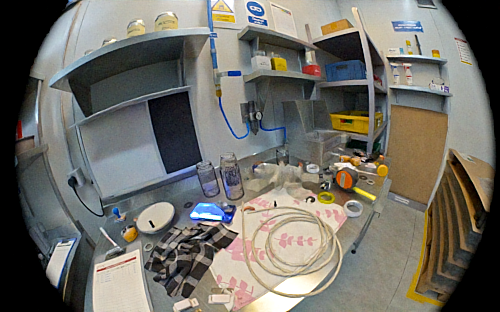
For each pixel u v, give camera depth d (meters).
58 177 0.186
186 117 0.489
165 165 0.480
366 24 0.863
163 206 0.429
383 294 0.380
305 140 0.681
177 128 0.479
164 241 0.308
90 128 0.271
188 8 0.373
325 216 0.345
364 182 0.441
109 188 0.351
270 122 0.776
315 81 0.754
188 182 0.581
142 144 0.414
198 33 0.306
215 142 0.630
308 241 0.282
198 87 0.528
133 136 0.388
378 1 0.514
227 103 0.618
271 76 0.557
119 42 0.182
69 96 0.184
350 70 0.755
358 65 0.687
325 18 0.874
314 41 0.765
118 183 0.374
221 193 0.539
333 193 0.431
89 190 0.316
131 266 0.200
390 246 0.722
